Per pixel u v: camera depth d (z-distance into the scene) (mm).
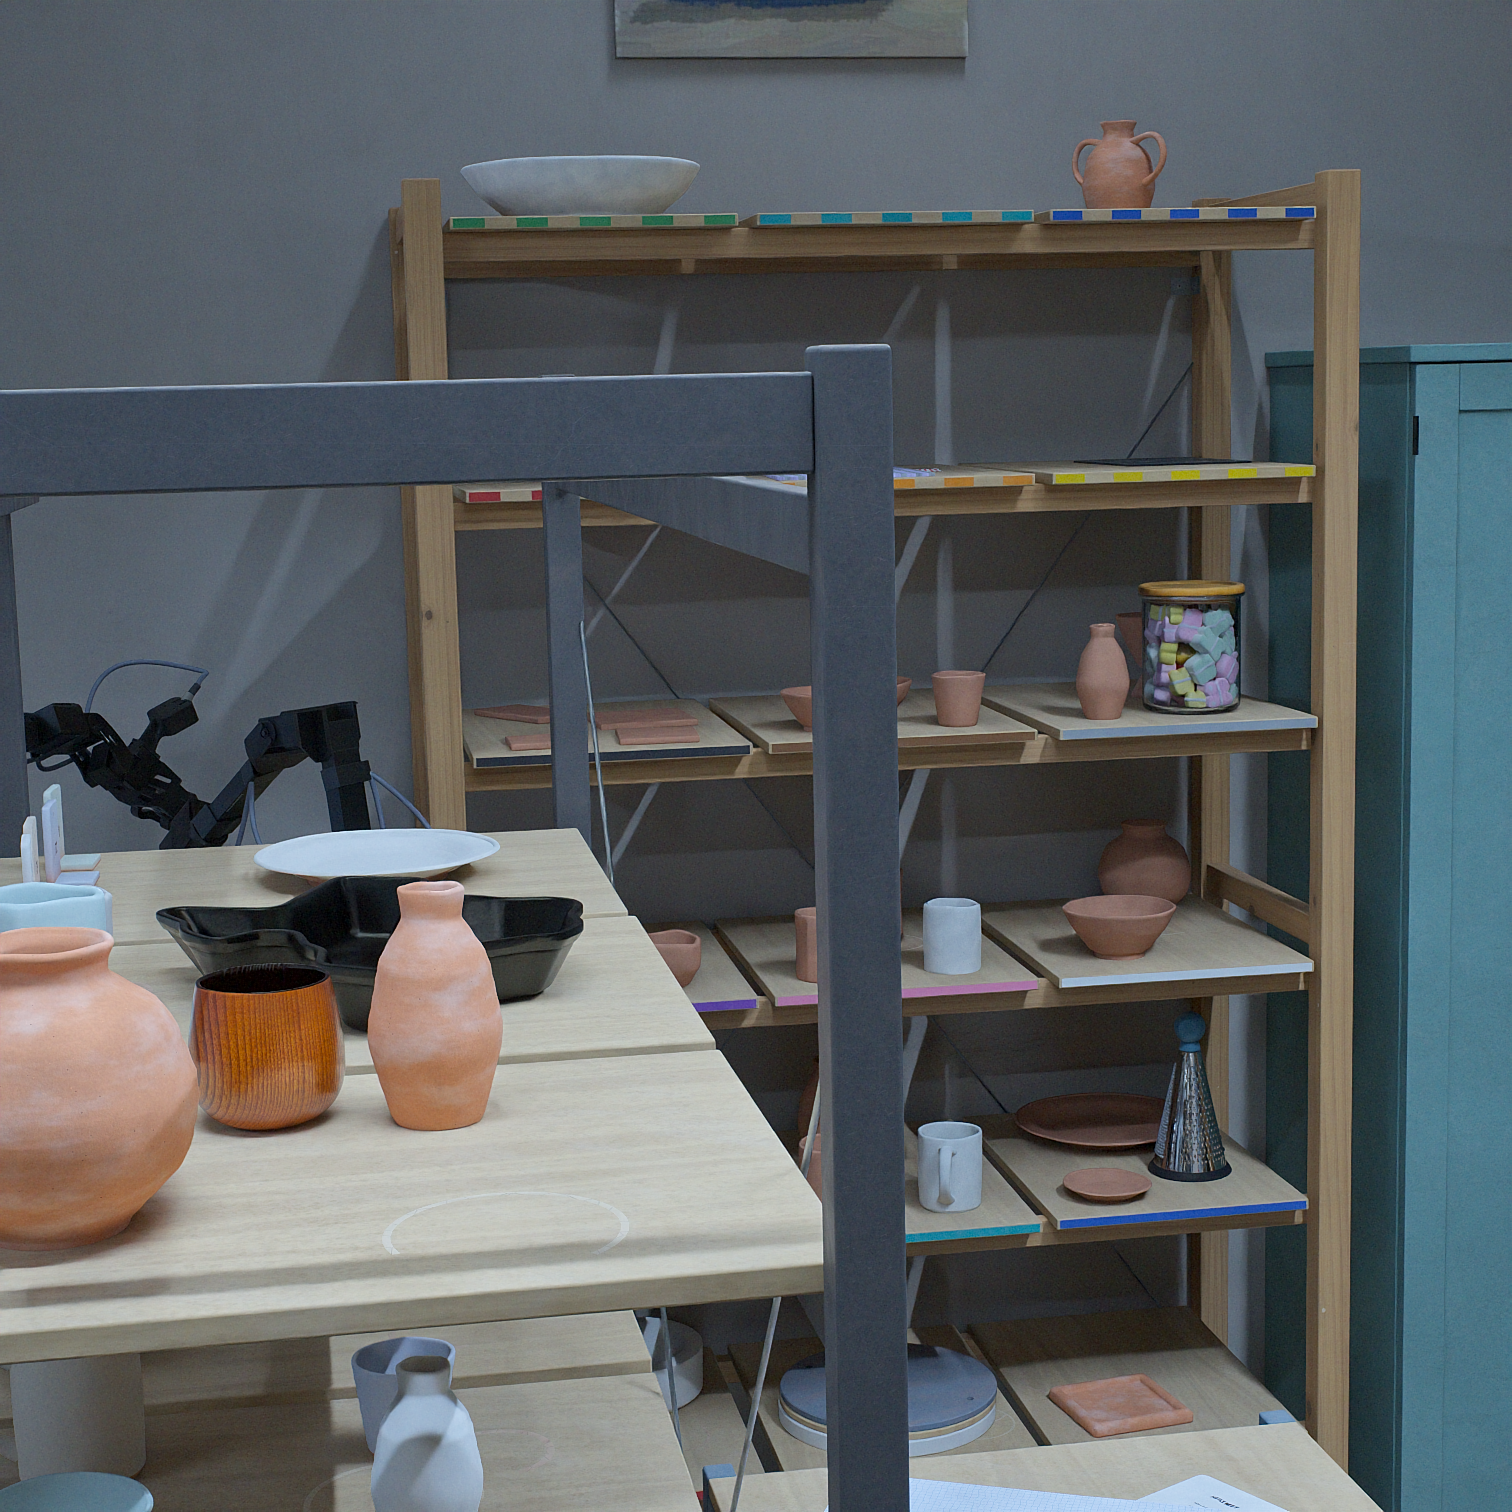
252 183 3433
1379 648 3378
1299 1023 3721
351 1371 1859
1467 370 3242
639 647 3605
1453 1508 3470
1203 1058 3797
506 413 969
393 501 3524
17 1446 1669
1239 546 3747
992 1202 3379
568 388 972
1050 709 3404
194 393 948
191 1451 1724
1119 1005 3813
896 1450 1047
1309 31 3659
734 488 1233
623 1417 1764
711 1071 1381
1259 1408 3484
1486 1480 3473
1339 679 3267
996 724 3268
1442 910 3338
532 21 3468
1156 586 3363
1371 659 3405
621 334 3547
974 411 3650
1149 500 3237
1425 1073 3366
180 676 3506
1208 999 3785
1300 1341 3778
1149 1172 3491
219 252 3438
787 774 3204
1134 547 3719
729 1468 2043
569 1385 1823
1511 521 3288
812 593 1012
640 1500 1631
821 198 3569
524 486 3143
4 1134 1071
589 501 3113
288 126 3431
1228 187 3670
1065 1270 3857
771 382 985
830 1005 1018
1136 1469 2022
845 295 3594
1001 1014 3782
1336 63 3672
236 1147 1261
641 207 3098
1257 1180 3445
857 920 1013
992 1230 3286
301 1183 1201
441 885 1298
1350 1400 3600
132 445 947
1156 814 3782
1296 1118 3751
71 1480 1568
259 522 3496
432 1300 1048
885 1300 1037
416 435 964
